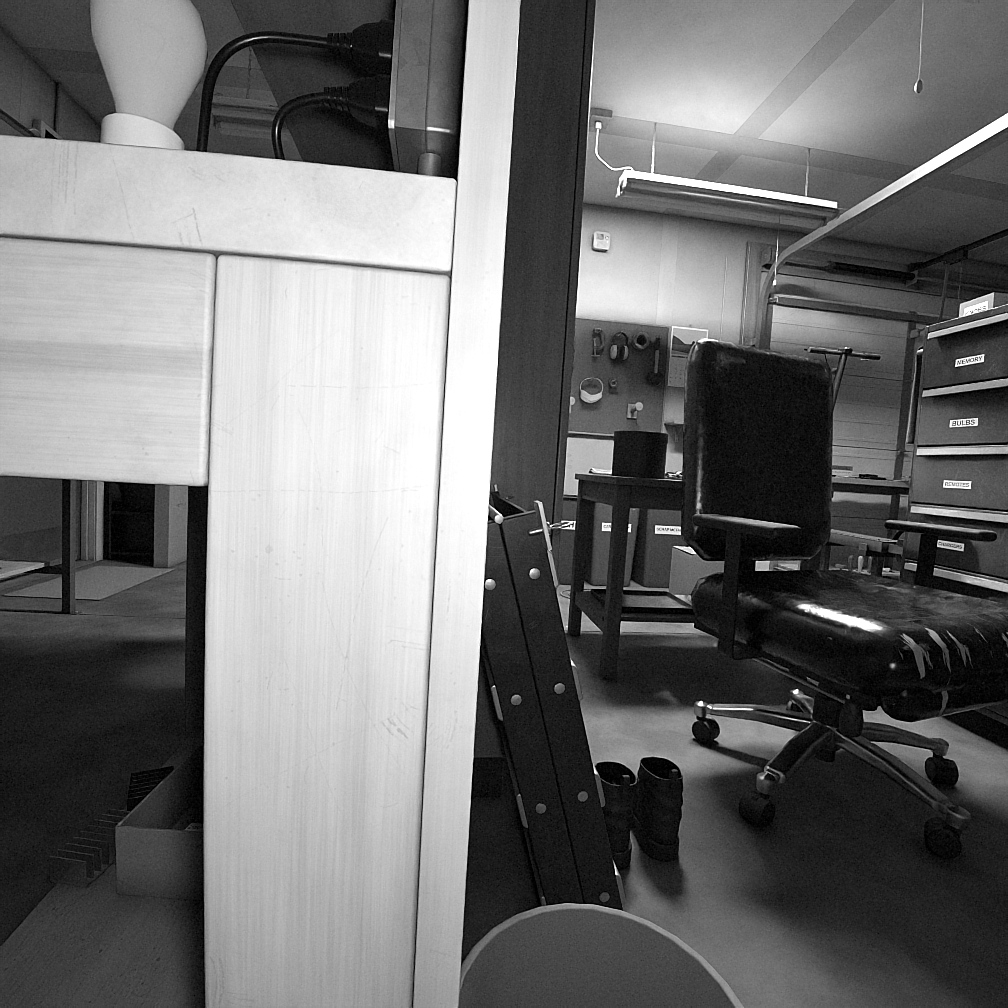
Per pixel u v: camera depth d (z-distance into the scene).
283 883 0.220
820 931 0.885
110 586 2.754
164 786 0.732
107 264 0.195
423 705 0.221
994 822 1.202
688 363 1.536
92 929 0.586
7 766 1.184
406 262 0.206
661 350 3.859
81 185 0.191
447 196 0.206
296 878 0.220
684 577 2.967
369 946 0.226
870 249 4.014
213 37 2.370
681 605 2.286
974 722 1.748
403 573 0.216
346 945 0.225
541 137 1.120
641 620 2.072
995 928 0.895
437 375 0.212
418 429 0.213
